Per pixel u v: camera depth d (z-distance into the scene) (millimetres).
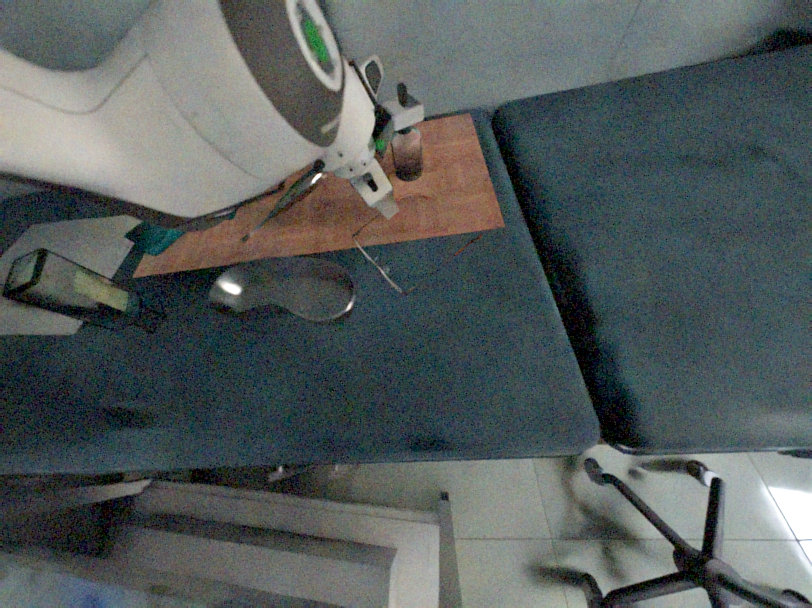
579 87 486
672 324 270
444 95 512
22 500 527
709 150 365
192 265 421
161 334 369
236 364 328
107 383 345
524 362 275
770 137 359
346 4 399
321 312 342
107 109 137
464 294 323
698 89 426
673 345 261
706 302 274
